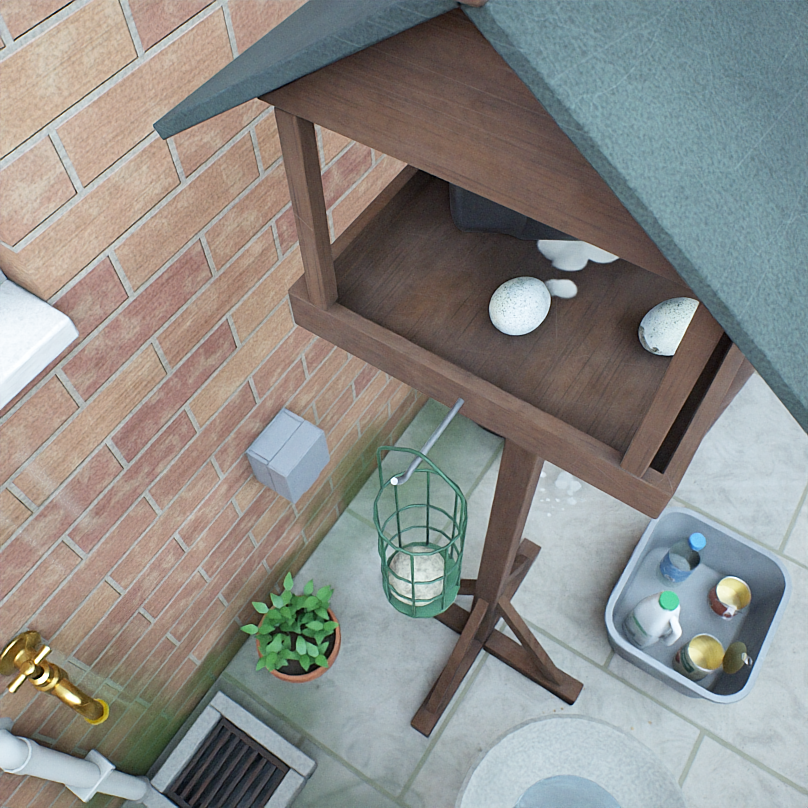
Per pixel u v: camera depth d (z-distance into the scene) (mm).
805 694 1586
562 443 507
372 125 385
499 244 631
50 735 1125
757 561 1621
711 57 319
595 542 1775
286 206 1001
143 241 802
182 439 1055
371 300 602
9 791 1098
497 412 526
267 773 1492
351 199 1140
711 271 297
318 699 1605
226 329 1019
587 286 605
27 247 676
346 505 1820
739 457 1885
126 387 894
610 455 495
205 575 1330
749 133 324
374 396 1631
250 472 1289
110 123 690
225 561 1375
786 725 1555
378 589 1728
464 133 353
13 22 564
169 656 1361
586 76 280
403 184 630
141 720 1388
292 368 1240
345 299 603
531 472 920
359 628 1682
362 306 599
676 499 1831
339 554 1773
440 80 338
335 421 1509
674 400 409
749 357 313
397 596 705
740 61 329
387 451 1899
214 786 1514
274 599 1478
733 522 1795
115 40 651
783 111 339
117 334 836
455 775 1522
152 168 762
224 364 1056
